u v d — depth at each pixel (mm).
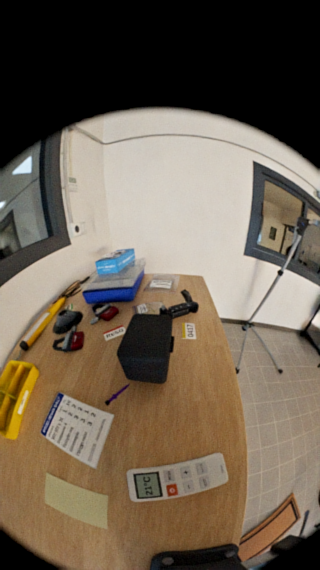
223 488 136
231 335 1593
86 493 129
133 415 229
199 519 103
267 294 1078
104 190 664
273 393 1066
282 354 1369
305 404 908
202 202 752
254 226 793
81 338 334
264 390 1101
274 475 573
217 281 1345
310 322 1330
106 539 69
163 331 244
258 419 933
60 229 458
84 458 170
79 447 182
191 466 155
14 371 278
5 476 87
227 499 121
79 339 331
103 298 454
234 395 244
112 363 302
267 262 1028
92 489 137
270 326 1654
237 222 824
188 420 220
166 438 202
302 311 1328
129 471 152
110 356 315
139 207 841
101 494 132
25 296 397
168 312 378
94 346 337
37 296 468
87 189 485
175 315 393
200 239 1037
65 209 423
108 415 225
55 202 323
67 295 561
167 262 1261
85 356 316
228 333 1617
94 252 873
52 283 549
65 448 177
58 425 203
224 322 1743
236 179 478
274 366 1267
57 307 454
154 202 801
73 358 313
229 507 109
